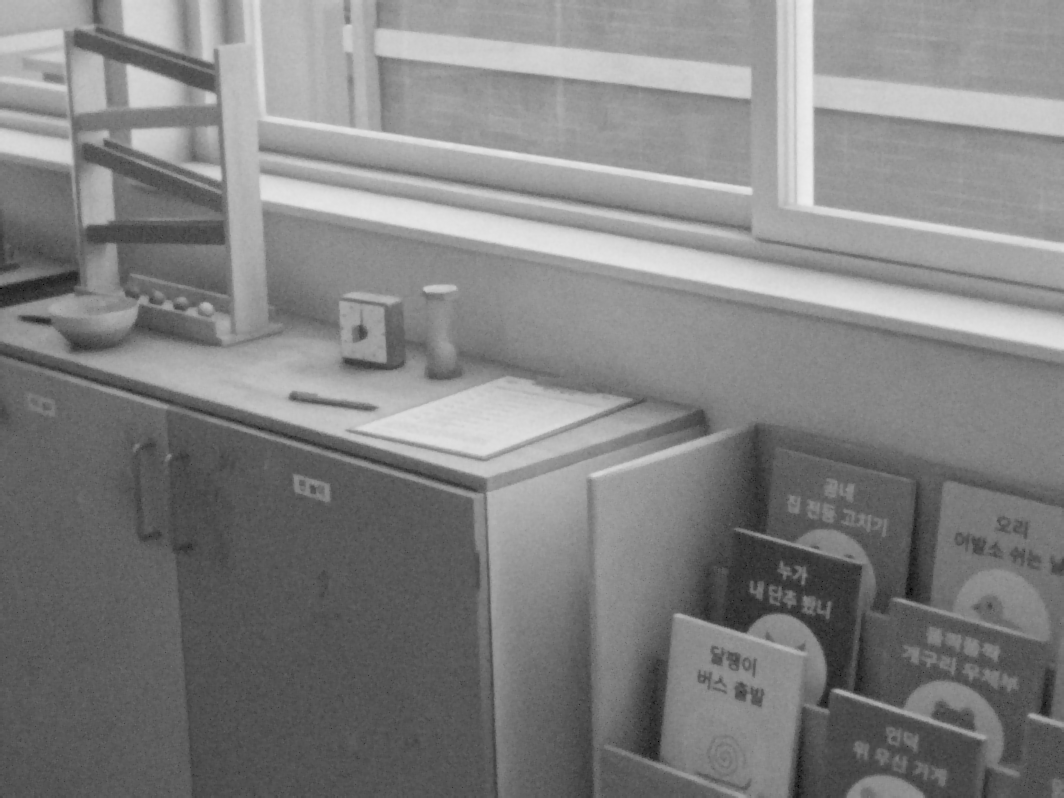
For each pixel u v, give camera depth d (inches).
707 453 120.78
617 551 117.44
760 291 121.48
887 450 118.70
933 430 116.47
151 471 134.36
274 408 128.54
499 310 136.20
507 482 117.07
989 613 113.46
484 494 116.42
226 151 139.02
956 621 111.34
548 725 121.92
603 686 118.37
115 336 141.30
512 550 118.08
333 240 145.18
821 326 120.04
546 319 133.69
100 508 138.73
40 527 143.70
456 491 116.72
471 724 119.35
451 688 119.87
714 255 129.46
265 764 132.40
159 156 159.20
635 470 117.35
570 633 121.90
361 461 121.78
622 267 127.73
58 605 144.06
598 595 117.11
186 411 131.36
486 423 124.13
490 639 118.27
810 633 117.27
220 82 137.96
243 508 129.01
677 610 121.21
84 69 148.75
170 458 130.92
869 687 116.24
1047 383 111.30
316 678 127.53
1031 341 110.71
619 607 118.21
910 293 120.11
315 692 127.84
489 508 116.53
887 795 110.55
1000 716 109.92
